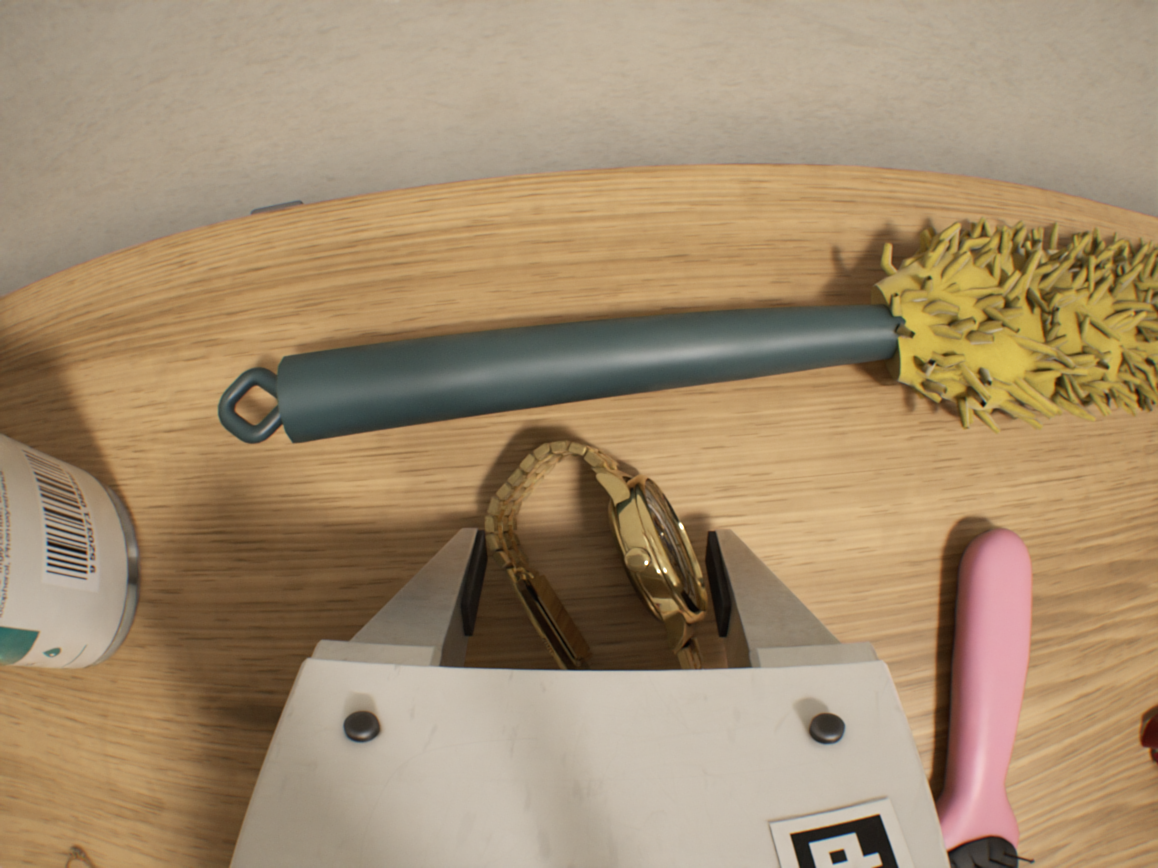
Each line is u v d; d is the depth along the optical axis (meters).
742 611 0.165
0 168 0.185
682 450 0.222
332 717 0.116
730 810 0.099
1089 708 0.199
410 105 0.226
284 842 0.092
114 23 0.143
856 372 0.227
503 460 0.223
